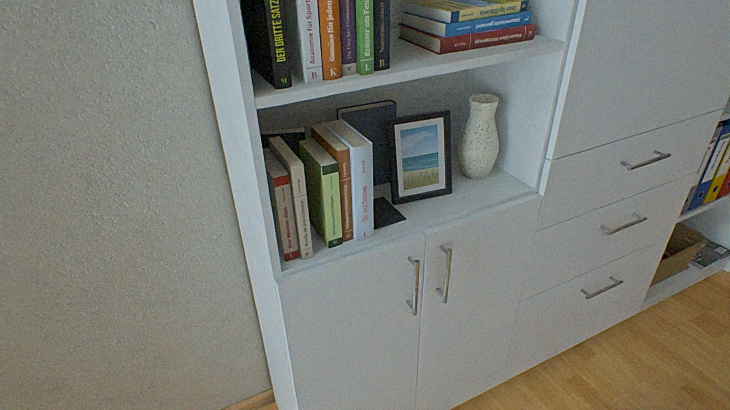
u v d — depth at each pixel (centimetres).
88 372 117.9
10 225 93.1
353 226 94.8
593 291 147.2
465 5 89.2
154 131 96.9
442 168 107.8
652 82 108.5
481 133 108.5
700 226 208.0
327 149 88.7
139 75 90.6
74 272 103.7
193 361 132.0
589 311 152.9
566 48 93.6
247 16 76.6
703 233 207.6
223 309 127.8
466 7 87.3
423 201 107.8
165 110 95.9
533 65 101.5
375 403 121.0
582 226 125.3
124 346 119.0
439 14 86.9
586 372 161.0
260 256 95.6
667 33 102.4
